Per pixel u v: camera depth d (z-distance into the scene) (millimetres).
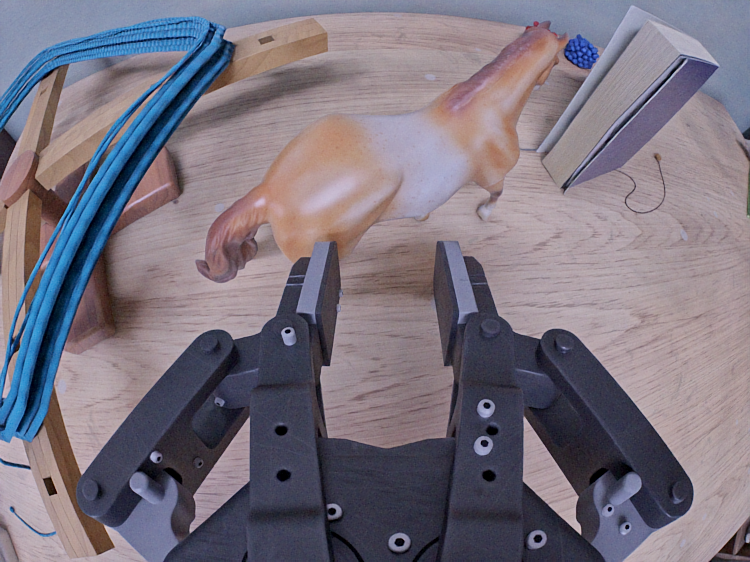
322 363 105
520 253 259
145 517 52
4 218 152
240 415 88
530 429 217
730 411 221
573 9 339
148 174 240
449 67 328
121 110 171
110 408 201
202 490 191
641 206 288
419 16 365
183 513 58
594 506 53
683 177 316
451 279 101
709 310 257
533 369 80
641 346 240
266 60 198
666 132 342
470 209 268
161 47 182
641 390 228
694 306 257
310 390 66
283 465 54
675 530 182
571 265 259
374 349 230
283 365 77
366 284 244
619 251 268
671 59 121
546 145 282
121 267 236
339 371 224
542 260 258
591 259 262
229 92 300
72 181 237
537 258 259
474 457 54
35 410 103
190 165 269
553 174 281
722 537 168
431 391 223
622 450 55
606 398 65
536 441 214
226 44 177
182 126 284
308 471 53
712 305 259
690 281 266
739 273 279
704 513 184
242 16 333
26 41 199
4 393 187
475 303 93
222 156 273
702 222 295
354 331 233
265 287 239
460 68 329
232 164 271
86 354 212
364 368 226
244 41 194
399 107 300
